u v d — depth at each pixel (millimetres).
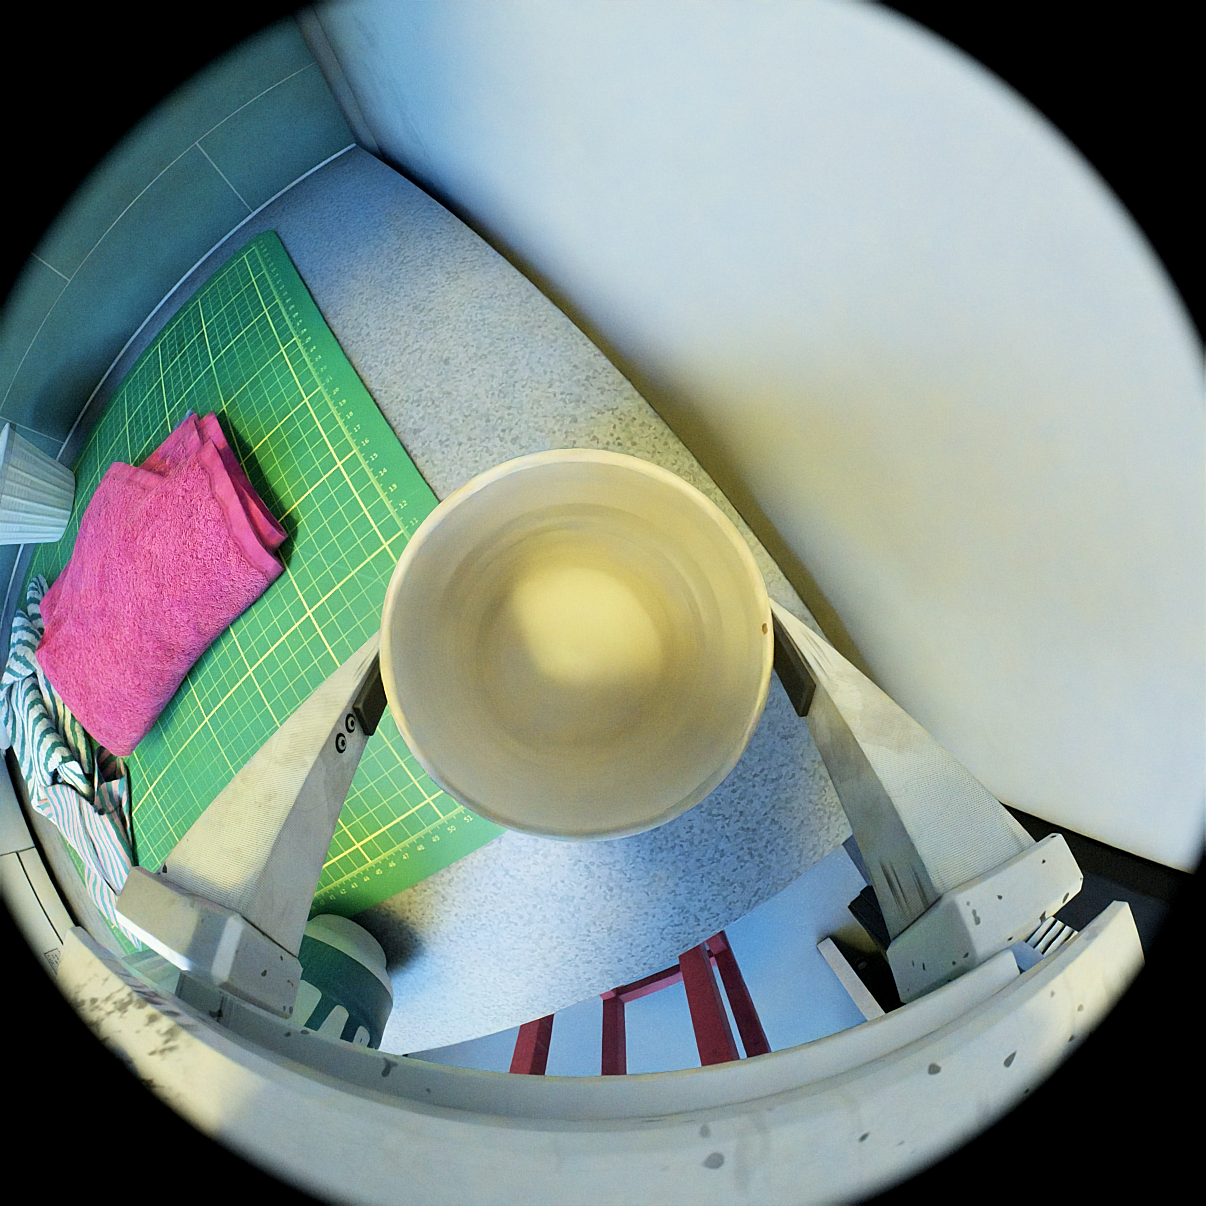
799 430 144
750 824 183
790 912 1037
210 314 212
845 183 57
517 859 185
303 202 221
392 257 210
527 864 185
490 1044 1022
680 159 87
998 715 118
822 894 1038
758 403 155
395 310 206
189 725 191
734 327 134
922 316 69
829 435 131
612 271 169
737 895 181
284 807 55
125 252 141
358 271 210
